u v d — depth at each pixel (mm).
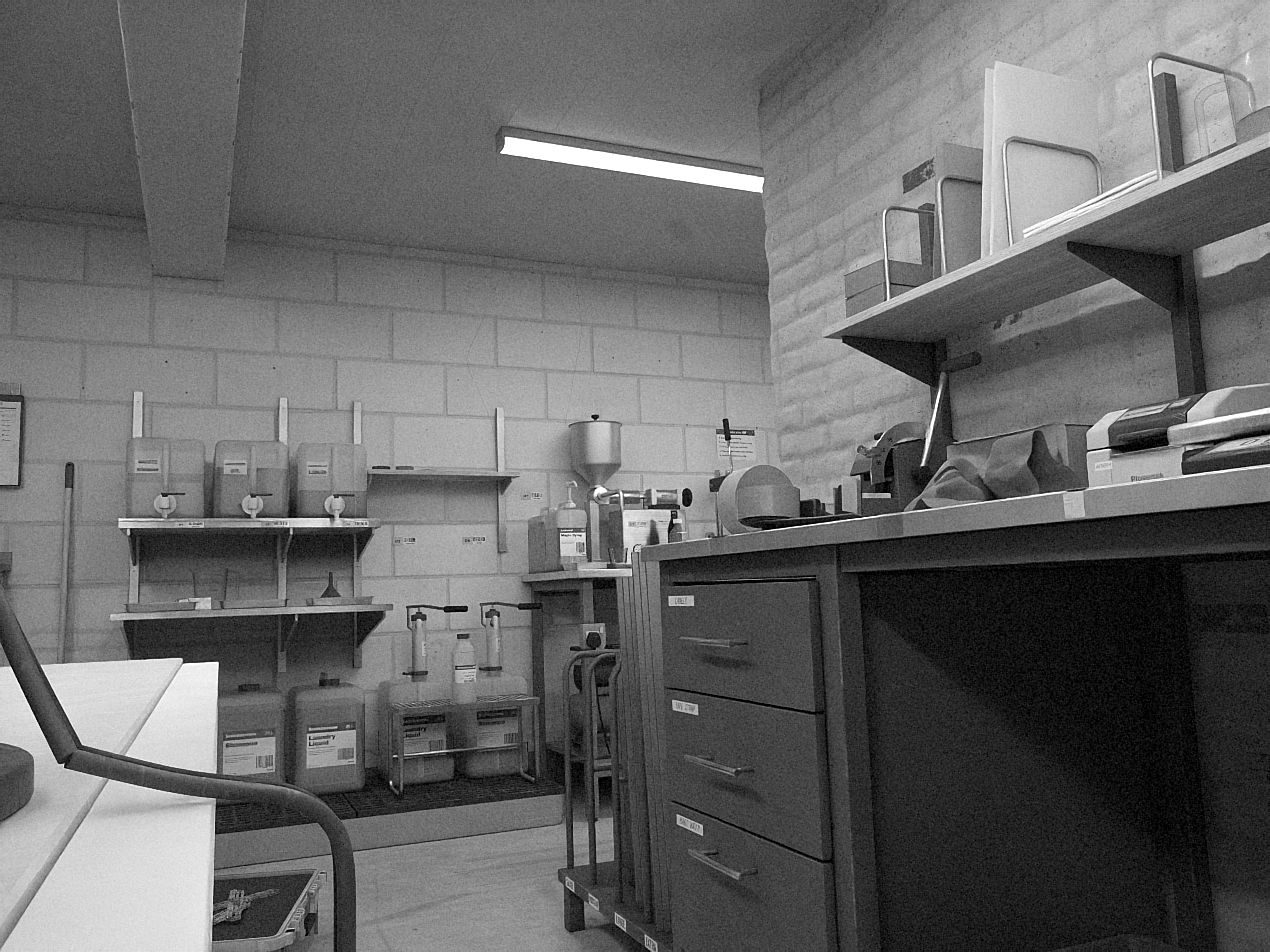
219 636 3729
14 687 636
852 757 1340
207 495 3770
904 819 1411
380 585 3987
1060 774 1535
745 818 1542
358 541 3900
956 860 1439
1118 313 1797
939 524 1126
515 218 3917
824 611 1387
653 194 3724
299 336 3973
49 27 2532
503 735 3789
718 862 1538
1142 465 1379
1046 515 985
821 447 2649
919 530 1158
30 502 3534
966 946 1428
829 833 1362
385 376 4091
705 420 4671
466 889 2767
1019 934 1469
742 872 1494
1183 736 1593
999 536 1097
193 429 3776
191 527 3351
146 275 3773
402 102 2973
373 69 2782
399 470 3878
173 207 3152
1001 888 1465
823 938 1347
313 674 3847
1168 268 1637
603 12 2545
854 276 2041
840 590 1363
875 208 2448
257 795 265
